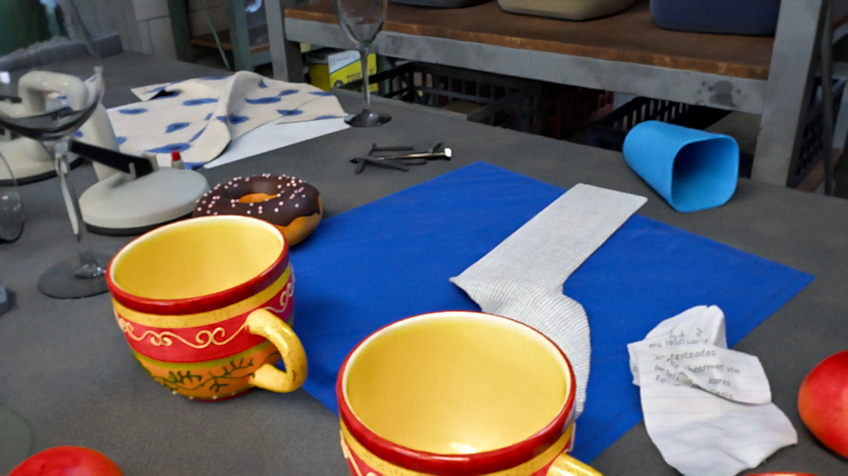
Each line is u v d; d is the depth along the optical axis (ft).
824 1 3.175
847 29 12.983
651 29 4.253
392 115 2.972
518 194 2.219
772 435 1.235
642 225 2.004
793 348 1.491
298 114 3.002
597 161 2.443
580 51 3.970
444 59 4.563
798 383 1.393
